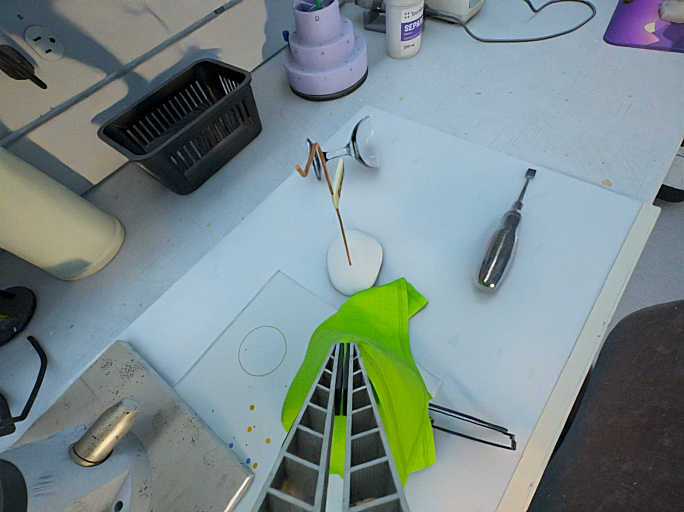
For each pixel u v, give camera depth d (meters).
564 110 0.425
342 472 0.225
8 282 0.411
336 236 0.367
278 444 0.266
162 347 0.327
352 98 0.507
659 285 1.096
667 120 0.391
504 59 0.501
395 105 0.483
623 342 0.439
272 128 0.498
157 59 0.460
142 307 0.362
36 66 0.363
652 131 0.385
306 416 0.099
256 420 0.278
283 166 0.449
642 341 0.405
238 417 0.281
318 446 0.088
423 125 0.442
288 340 0.311
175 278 0.376
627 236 0.315
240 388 0.294
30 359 0.348
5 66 0.326
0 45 0.332
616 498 0.299
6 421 0.245
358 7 0.665
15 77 0.339
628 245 0.310
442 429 0.221
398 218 0.367
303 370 0.189
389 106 0.483
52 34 0.358
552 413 0.249
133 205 0.452
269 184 0.435
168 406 0.280
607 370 0.446
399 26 0.500
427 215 0.363
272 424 0.274
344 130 0.461
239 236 0.388
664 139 0.377
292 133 0.484
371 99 0.499
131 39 0.417
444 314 0.302
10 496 0.180
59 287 0.394
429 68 0.518
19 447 0.229
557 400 0.253
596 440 0.383
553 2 0.561
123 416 0.233
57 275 0.385
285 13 0.581
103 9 0.382
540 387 0.260
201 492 0.243
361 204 0.386
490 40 0.527
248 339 0.317
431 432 0.228
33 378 0.336
